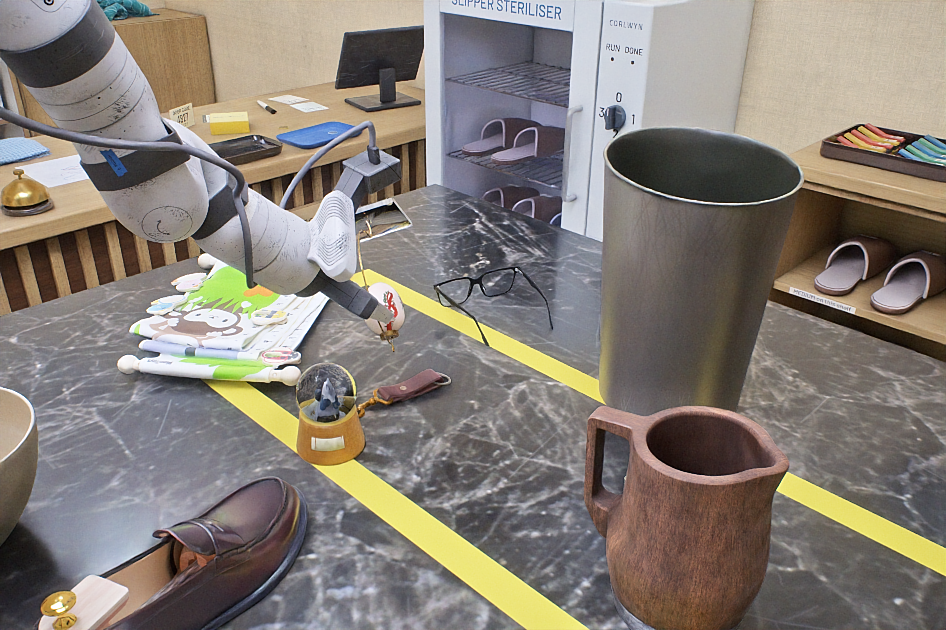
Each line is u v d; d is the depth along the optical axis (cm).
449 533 79.4
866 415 97.9
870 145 142.8
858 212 165.7
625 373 92.8
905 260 147.0
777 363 108.2
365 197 207.0
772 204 77.2
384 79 219.0
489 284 128.4
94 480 85.8
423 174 217.5
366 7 248.3
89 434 92.9
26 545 77.4
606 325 94.0
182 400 99.1
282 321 113.6
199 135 196.2
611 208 86.6
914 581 74.6
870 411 98.6
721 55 163.6
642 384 91.6
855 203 165.5
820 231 162.2
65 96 53.8
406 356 108.8
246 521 73.5
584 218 167.1
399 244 142.1
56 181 165.6
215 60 318.3
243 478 86.4
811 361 108.8
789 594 73.1
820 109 165.0
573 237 145.8
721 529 60.9
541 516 81.7
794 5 161.8
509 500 83.7
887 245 157.2
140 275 129.9
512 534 79.4
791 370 106.7
